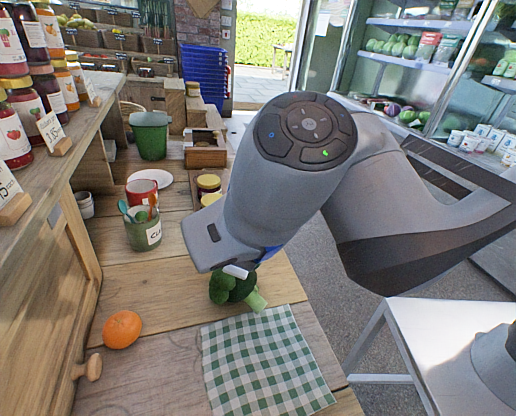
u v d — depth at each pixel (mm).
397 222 200
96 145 736
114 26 2524
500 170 1641
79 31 2277
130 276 591
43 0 479
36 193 336
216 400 419
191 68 2550
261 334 518
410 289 201
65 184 395
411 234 194
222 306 558
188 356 468
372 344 1184
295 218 204
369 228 208
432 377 525
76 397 400
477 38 1566
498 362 512
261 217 207
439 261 189
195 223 279
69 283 427
